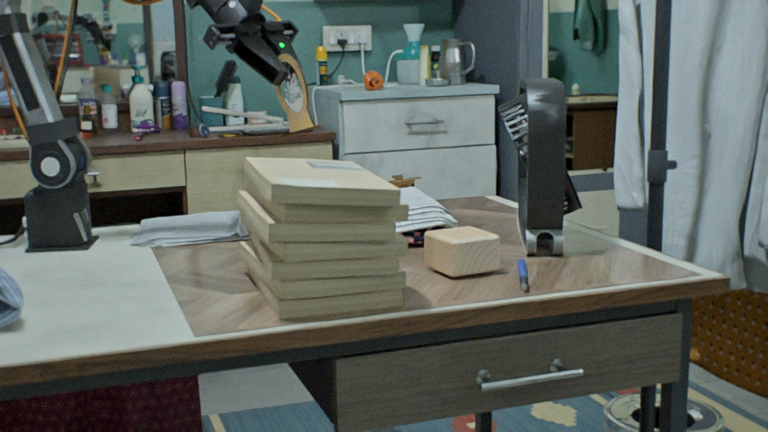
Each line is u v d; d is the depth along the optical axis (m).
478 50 3.240
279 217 0.994
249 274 1.181
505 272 1.162
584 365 1.115
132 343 0.929
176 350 0.925
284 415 2.595
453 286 1.104
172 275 1.187
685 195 1.516
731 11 1.413
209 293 1.099
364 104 2.917
